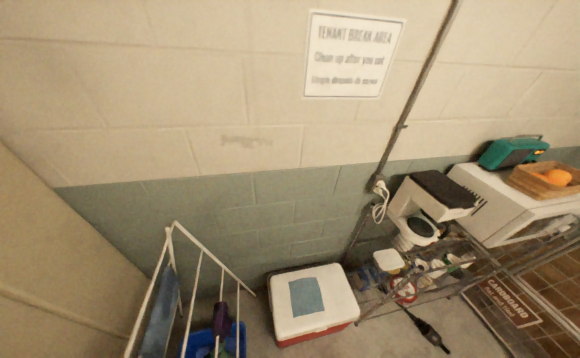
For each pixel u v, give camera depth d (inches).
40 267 21.51
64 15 14.87
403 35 21.28
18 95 17.35
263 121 24.21
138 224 30.96
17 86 16.94
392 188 40.57
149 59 17.75
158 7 15.73
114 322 31.12
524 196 30.35
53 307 22.65
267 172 29.87
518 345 49.15
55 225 23.50
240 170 28.43
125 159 23.44
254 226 38.29
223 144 25.06
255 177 30.00
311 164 30.80
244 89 21.35
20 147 20.11
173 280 31.72
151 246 35.28
